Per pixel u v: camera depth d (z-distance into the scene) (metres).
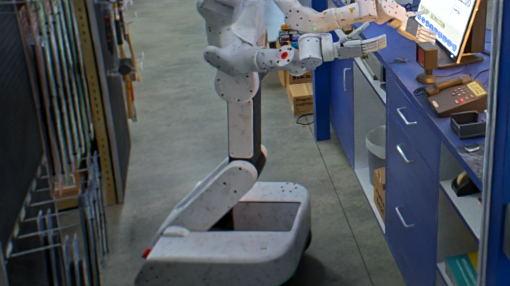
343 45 2.084
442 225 2.228
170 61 5.120
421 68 2.581
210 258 2.421
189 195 2.690
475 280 2.134
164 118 4.217
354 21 2.438
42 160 2.259
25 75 2.173
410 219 2.526
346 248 3.032
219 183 2.487
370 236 3.116
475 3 2.379
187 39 5.593
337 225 3.190
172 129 4.080
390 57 2.685
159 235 2.571
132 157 3.766
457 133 2.043
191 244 2.487
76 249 1.929
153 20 6.043
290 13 2.443
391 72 2.571
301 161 3.741
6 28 2.025
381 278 2.852
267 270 2.439
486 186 1.319
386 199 2.848
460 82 2.310
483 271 1.380
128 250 3.019
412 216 2.496
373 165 3.227
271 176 3.589
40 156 2.261
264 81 4.795
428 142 2.223
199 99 4.487
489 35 2.985
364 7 2.408
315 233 3.130
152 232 3.136
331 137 4.014
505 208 1.280
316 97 3.854
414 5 3.406
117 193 3.434
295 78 4.450
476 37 2.589
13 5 2.130
